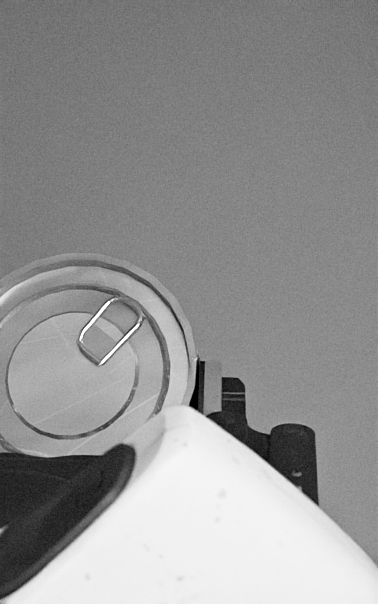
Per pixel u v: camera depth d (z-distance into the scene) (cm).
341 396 59.3
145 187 65.0
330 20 69.8
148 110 67.2
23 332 40.6
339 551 21.0
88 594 19.9
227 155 65.8
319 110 66.9
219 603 20.2
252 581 20.3
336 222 63.7
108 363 39.7
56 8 70.7
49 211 64.4
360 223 63.7
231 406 37.9
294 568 20.4
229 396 38.5
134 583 20.0
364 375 59.8
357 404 59.1
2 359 40.3
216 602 20.2
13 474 27.8
